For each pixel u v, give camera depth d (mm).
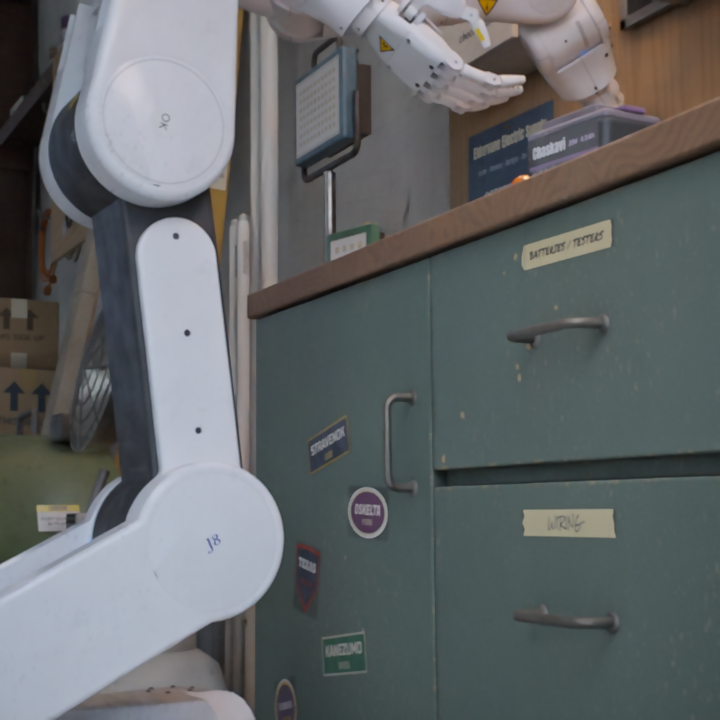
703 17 1959
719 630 1071
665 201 1152
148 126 1391
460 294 1459
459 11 1423
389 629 1576
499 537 1367
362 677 1635
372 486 1632
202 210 1456
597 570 1216
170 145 1400
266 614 1920
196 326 1426
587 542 1232
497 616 1365
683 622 1110
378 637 1601
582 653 1233
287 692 1838
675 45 2012
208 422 1421
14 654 1277
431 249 1504
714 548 1079
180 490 1364
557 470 1315
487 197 1397
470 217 1427
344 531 1698
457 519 1444
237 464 1430
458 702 1428
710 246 1098
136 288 1414
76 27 1531
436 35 1440
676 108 2001
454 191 2587
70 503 2662
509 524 1351
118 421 1484
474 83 1466
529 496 1320
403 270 1583
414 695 1515
